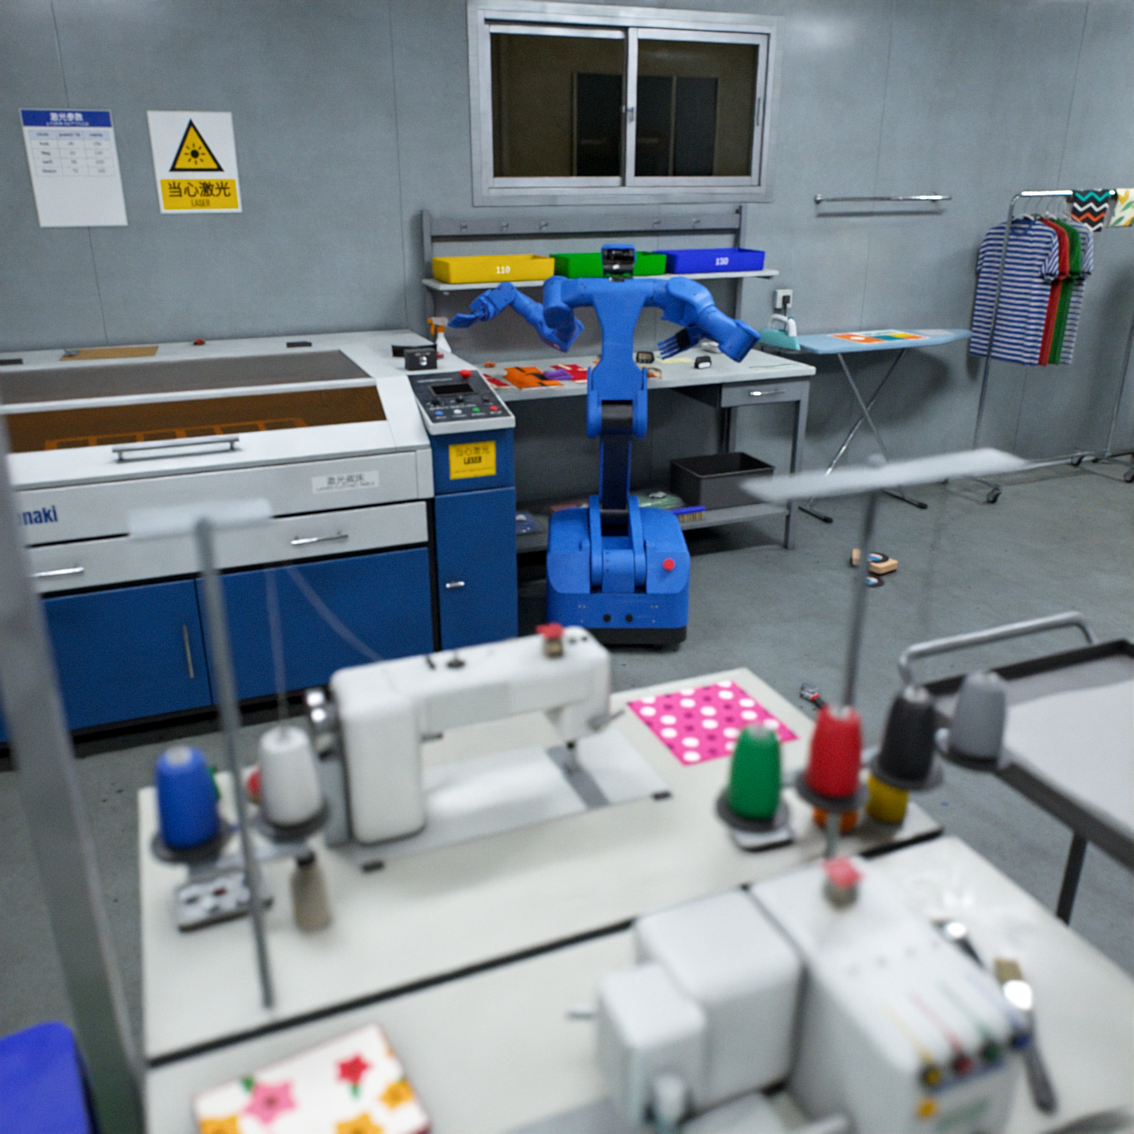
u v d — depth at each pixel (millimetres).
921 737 1205
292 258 4068
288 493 2998
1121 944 2324
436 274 4175
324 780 1402
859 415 5409
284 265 4065
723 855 1429
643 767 1635
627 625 3655
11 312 3761
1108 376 6009
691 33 4386
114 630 2941
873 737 3165
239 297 4042
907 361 5409
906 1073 866
